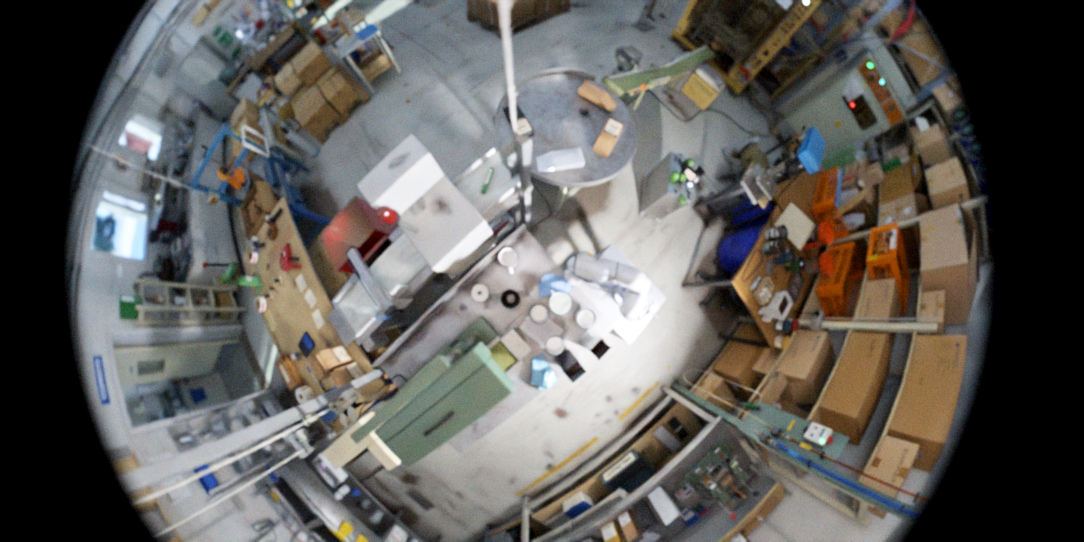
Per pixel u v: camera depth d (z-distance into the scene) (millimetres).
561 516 1609
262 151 1350
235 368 1963
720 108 2375
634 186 2229
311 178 2259
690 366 2035
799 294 1373
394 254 1271
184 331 1062
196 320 1292
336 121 2226
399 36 2519
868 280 814
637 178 2239
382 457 909
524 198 1241
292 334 1225
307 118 1897
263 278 1266
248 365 1982
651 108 2342
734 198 2229
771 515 639
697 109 2359
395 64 2232
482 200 1303
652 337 2072
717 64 2290
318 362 1039
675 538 1023
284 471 1073
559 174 1462
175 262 1064
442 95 2354
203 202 1623
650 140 2291
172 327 902
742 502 916
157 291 799
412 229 990
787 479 764
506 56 454
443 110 2329
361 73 2003
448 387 795
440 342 1244
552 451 1951
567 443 1960
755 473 1037
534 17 2362
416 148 879
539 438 1968
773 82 2514
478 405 788
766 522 624
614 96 1537
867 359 554
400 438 767
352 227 1336
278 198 1562
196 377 1436
